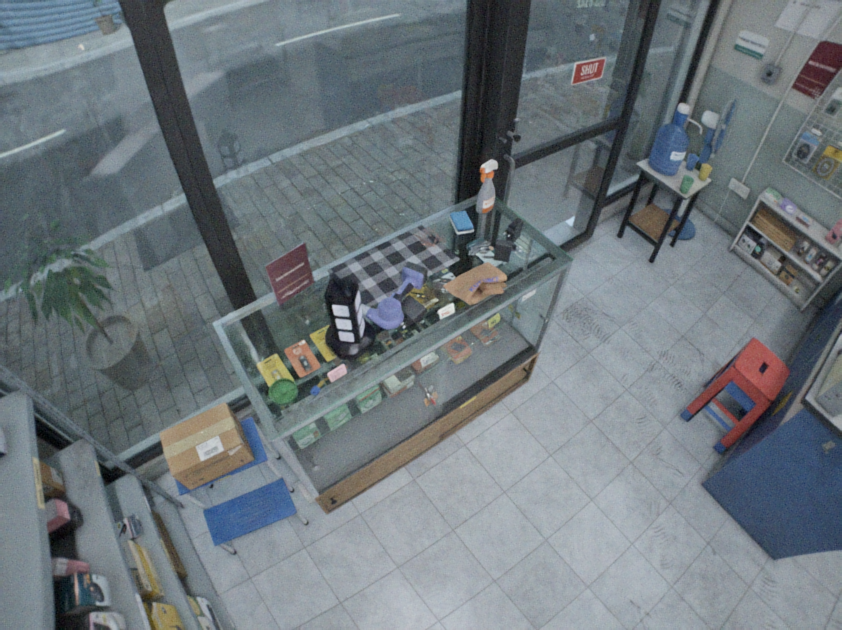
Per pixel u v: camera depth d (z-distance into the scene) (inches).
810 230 96.81
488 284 60.81
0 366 37.04
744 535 71.32
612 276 114.22
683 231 124.64
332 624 64.47
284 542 73.35
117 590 39.35
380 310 54.62
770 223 106.74
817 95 86.23
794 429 55.51
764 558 68.13
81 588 35.43
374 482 78.19
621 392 93.14
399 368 54.68
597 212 114.56
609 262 117.38
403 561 72.16
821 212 97.61
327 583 69.11
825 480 53.42
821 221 98.59
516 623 64.89
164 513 70.31
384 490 80.41
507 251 62.82
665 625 62.49
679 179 102.24
